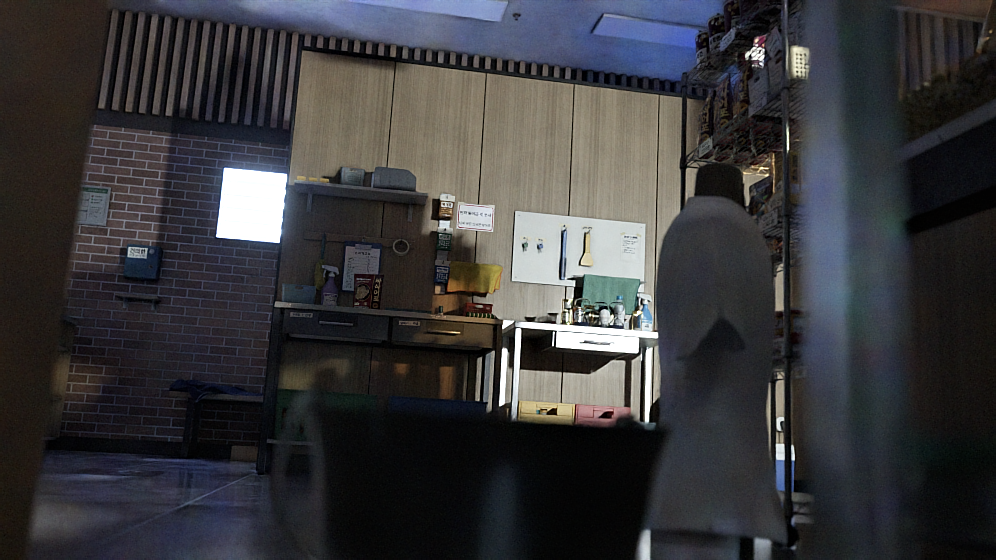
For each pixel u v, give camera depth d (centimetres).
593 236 520.7
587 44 683.2
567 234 518.0
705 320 162.4
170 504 243.7
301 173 497.9
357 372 484.0
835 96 47.4
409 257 500.3
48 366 98.6
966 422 175.5
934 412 185.3
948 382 181.8
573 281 513.6
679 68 716.7
